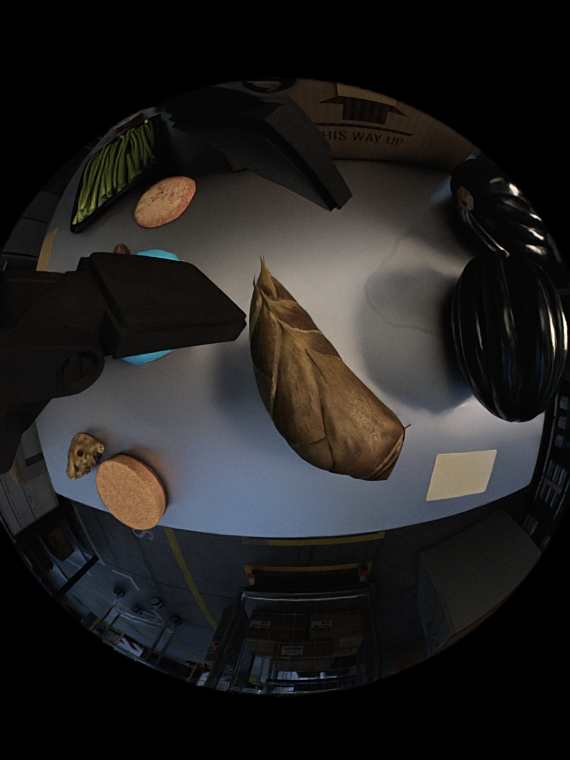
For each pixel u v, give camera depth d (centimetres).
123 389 22.0
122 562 139.4
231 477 21.8
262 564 122.8
